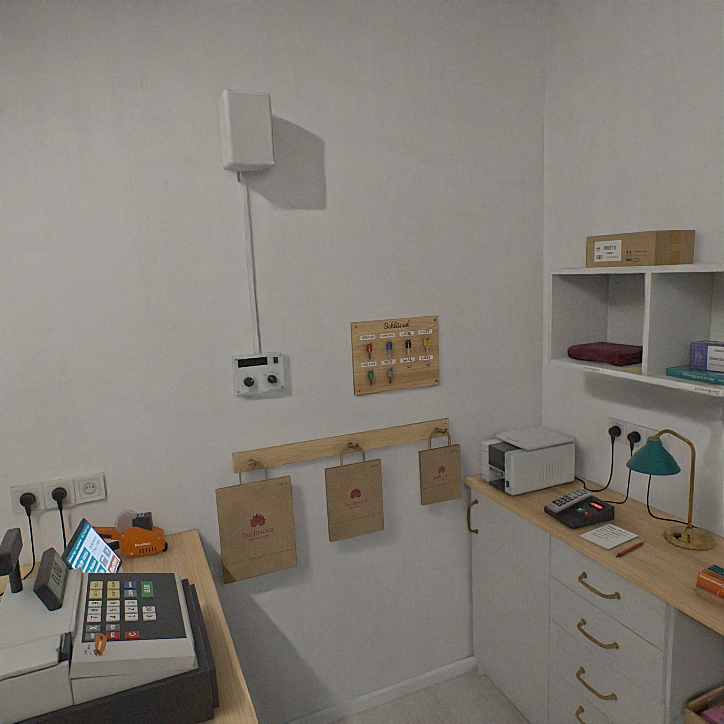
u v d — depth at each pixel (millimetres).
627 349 1811
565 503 1911
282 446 1992
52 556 1209
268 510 1970
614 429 2057
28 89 1573
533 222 2311
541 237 2336
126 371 1771
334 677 2222
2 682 932
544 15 2201
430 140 2079
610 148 1985
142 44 1669
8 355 1639
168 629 1122
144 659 1020
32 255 1629
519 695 2149
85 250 1681
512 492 2092
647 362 1617
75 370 1713
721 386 1456
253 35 1788
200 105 1753
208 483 1921
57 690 968
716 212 1661
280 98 1846
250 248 1861
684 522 1825
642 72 1837
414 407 2203
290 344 1971
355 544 2180
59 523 1752
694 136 1699
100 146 1661
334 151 1941
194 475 1899
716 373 1512
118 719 1004
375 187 2018
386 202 2043
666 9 1738
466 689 2370
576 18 2063
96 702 988
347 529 2099
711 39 1622
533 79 2220
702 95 1663
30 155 1595
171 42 1698
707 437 1762
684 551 1655
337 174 1956
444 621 2402
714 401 1728
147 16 1664
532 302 2363
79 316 1698
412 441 2202
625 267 1652
